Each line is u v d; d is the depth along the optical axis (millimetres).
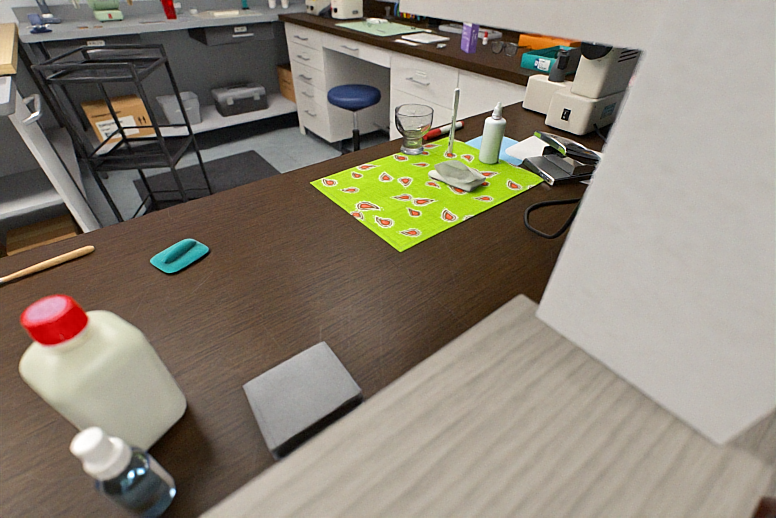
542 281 506
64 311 251
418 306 470
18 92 1555
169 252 519
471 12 334
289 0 3200
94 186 2525
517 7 299
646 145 190
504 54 1639
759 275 174
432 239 580
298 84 2916
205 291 489
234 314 458
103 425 282
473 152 829
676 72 169
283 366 368
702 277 193
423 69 1792
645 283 218
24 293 486
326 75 2559
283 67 3254
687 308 205
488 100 1565
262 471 320
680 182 184
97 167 1667
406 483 206
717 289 190
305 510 196
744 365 193
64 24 2275
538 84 993
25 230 1627
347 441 223
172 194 2427
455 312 462
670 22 164
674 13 162
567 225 494
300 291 490
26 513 296
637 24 242
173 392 334
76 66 1391
